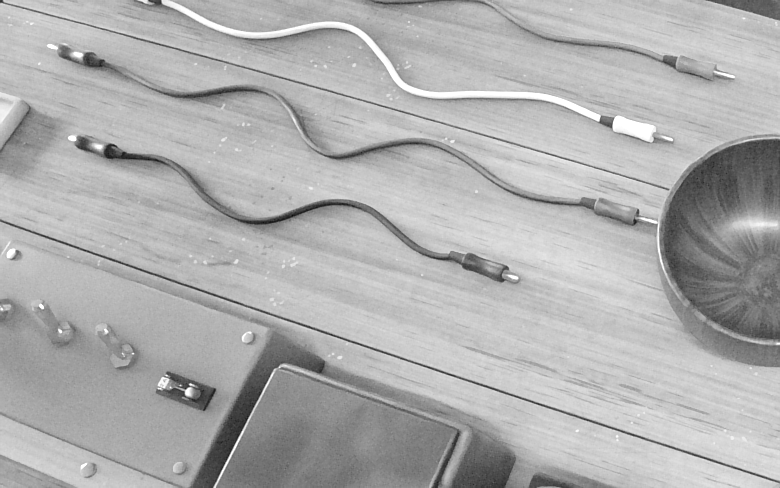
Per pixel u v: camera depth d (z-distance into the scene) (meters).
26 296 0.347
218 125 0.445
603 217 0.435
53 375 0.335
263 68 0.459
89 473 0.344
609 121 0.447
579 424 0.395
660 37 0.479
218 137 0.442
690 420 0.399
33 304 0.322
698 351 0.412
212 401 0.335
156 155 0.432
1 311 0.341
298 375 0.315
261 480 0.300
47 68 0.454
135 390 0.335
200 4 0.474
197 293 0.409
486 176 0.437
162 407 0.333
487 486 0.355
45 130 0.439
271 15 0.473
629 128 0.445
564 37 0.471
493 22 0.478
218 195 0.429
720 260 0.413
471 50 0.470
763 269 0.414
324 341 0.403
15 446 0.347
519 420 0.395
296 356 0.372
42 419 0.328
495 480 0.363
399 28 0.473
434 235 0.427
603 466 0.389
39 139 0.437
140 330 0.344
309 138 0.440
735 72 0.473
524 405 0.397
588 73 0.468
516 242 0.428
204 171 0.434
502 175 0.441
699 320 0.342
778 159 0.394
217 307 0.407
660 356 0.410
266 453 0.303
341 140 0.444
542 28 0.478
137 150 0.437
